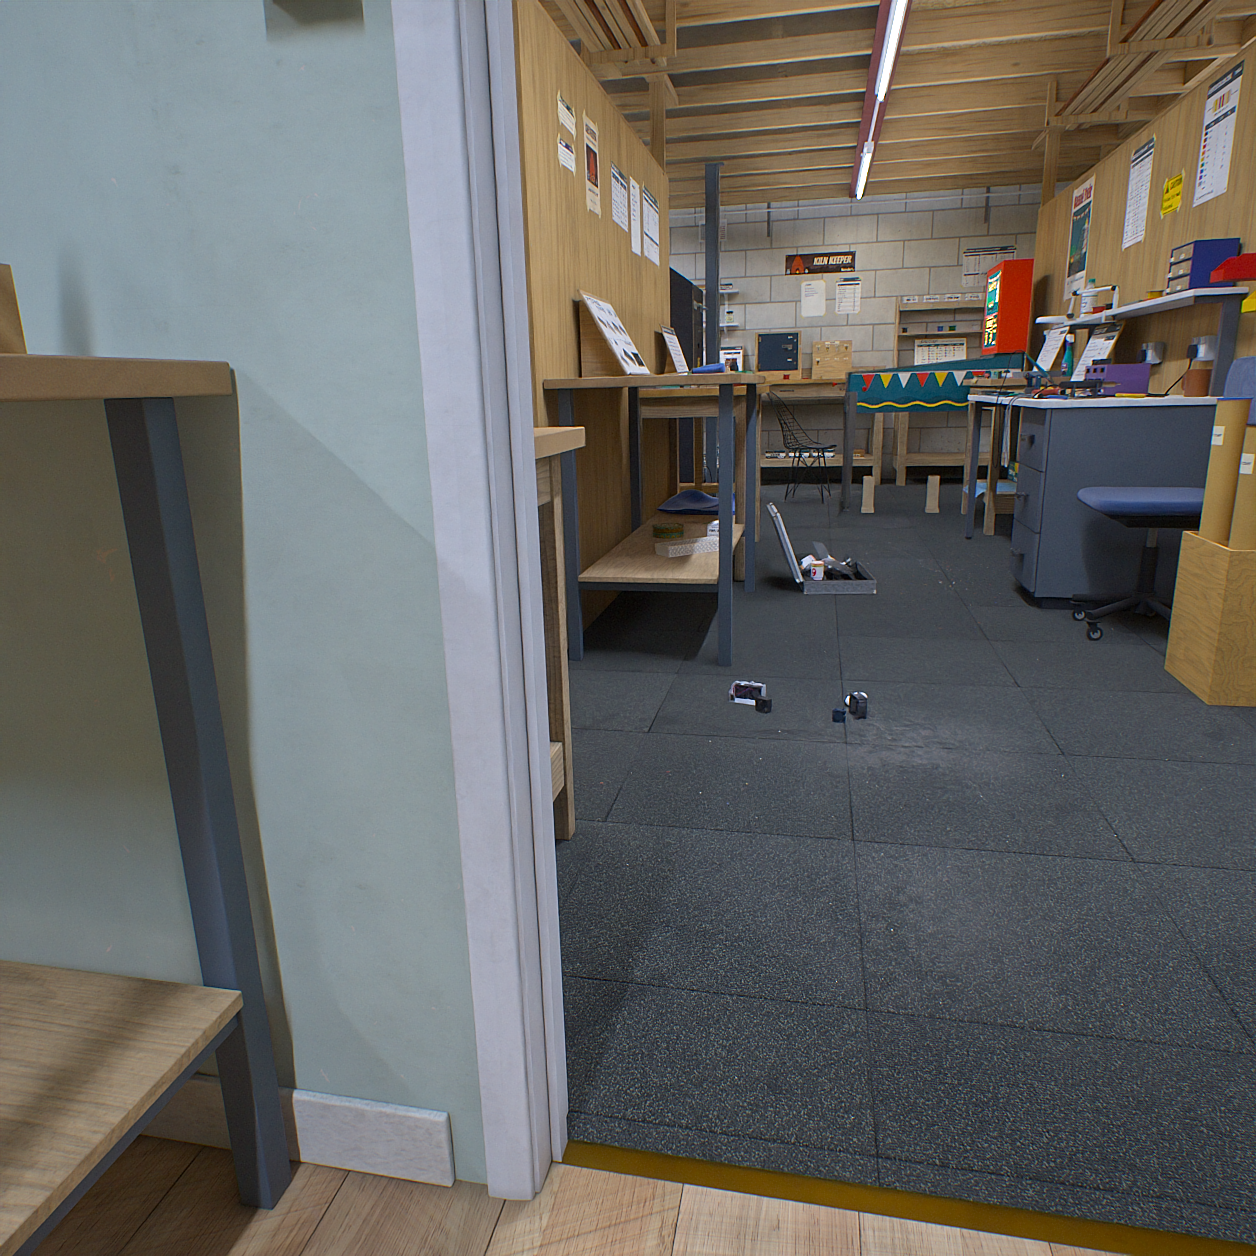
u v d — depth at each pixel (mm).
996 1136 1054
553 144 2745
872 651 2960
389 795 902
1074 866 1629
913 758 2114
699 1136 1066
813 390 7588
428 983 953
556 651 1676
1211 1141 1039
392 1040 984
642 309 4187
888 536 5138
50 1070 802
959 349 7703
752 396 3645
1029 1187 987
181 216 791
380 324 778
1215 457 2458
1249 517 2289
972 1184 992
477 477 784
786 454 8316
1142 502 2801
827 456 7805
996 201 7433
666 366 4593
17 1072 801
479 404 769
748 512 3770
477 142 730
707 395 3861
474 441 776
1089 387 3382
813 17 4105
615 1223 958
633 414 3765
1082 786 1945
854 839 1748
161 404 783
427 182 725
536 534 914
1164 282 3757
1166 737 2194
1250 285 3003
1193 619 2503
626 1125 1085
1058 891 1551
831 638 3124
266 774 927
